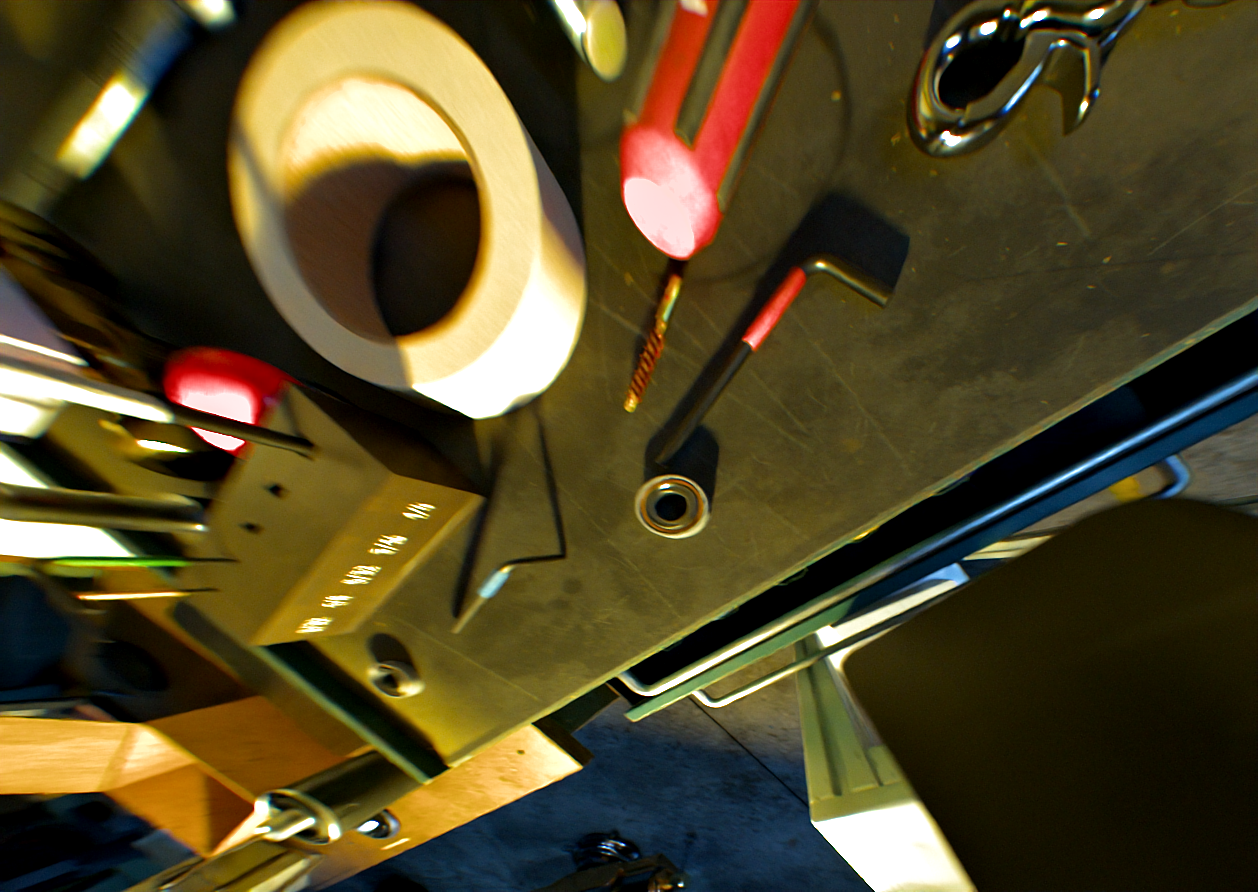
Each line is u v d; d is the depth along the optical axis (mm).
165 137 131
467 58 90
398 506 133
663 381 128
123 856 708
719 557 148
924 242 103
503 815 1774
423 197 122
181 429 144
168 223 142
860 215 103
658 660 408
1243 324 207
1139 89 86
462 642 191
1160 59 84
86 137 129
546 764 378
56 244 134
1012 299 104
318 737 394
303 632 176
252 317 149
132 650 437
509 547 165
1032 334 105
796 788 1360
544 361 127
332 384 153
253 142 106
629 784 1525
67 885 806
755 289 114
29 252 130
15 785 372
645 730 1400
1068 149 92
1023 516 242
